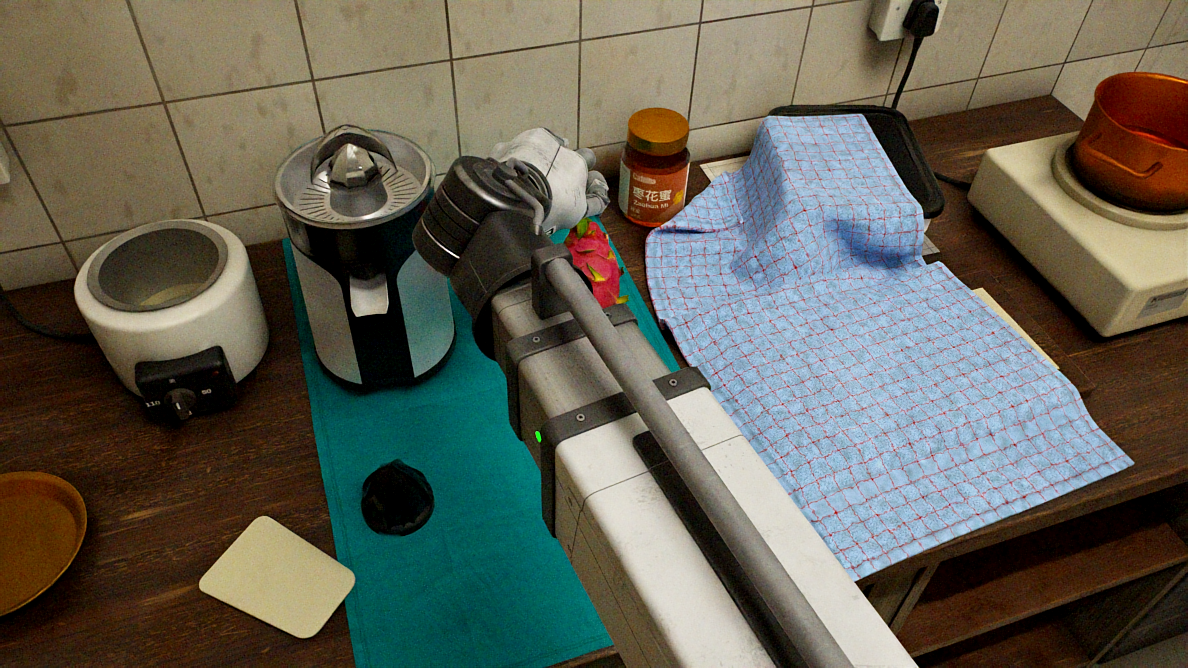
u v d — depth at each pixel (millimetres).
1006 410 919
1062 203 1039
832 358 960
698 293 1048
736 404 930
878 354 966
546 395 495
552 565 808
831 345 973
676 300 1039
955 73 1279
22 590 776
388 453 887
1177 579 1313
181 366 859
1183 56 1414
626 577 421
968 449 901
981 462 895
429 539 823
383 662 745
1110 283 972
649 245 1088
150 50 897
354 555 810
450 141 1084
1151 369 991
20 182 947
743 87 1172
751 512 437
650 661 424
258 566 797
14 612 766
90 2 848
